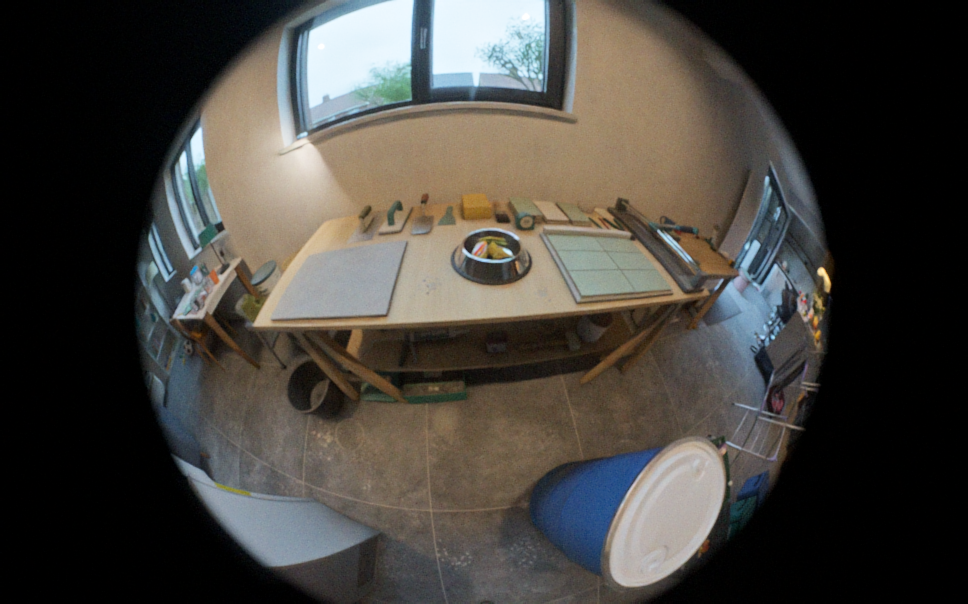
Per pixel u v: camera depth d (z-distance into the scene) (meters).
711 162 0.690
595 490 0.351
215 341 1.070
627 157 0.813
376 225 0.818
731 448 0.524
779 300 1.262
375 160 0.767
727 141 0.493
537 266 0.630
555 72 0.567
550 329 1.046
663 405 0.977
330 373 0.749
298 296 0.512
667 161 0.785
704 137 0.570
